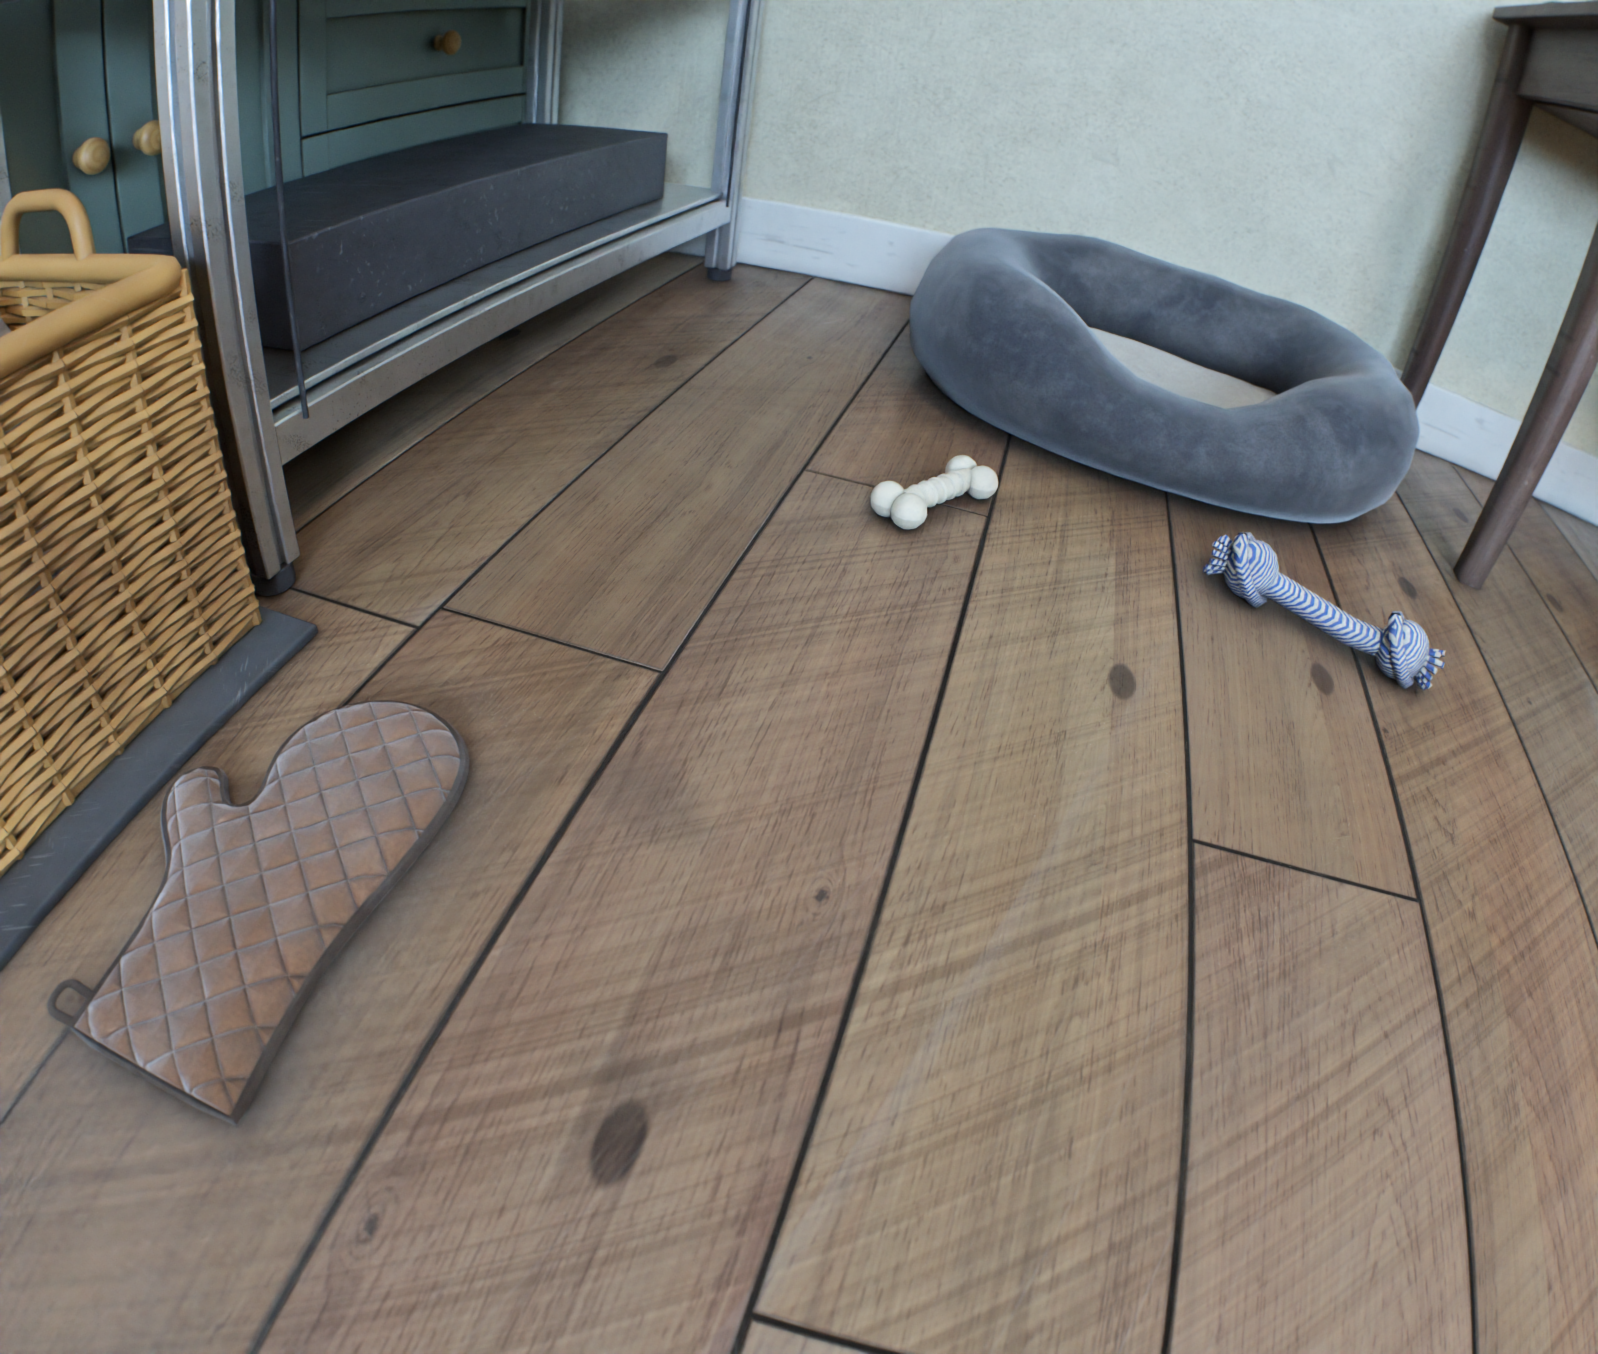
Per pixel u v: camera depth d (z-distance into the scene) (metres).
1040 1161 0.415
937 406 1.104
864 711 0.657
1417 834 0.626
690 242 1.508
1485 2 0.890
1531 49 0.837
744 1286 0.354
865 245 1.437
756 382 1.091
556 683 0.638
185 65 0.396
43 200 0.429
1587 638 0.942
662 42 1.303
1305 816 0.629
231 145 0.458
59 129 0.599
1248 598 0.827
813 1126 0.421
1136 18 1.101
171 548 0.510
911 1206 0.392
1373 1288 0.358
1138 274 1.205
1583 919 0.569
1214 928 0.540
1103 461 0.972
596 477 0.867
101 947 0.415
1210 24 1.072
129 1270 0.292
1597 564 1.152
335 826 0.481
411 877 0.496
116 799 0.483
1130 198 1.282
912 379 1.165
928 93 1.265
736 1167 0.398
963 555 0.837
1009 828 0.588
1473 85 0.979
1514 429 1.266
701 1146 0.404
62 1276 0.277
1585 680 0.858
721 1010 0.463
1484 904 0.575
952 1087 0.444
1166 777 0.643
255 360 0.560
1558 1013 0.498
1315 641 0.817
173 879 0.435
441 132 1.189
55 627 0.432
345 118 0.986
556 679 0.641
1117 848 0.584
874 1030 0.465
